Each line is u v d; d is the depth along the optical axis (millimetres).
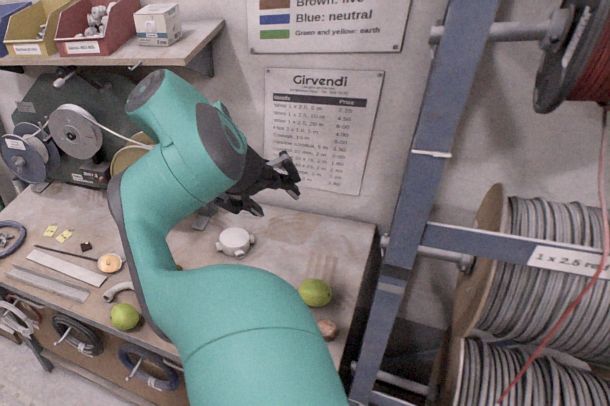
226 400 275
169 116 495
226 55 1065
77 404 1850
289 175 652
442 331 1250
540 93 578
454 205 995
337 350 903
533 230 673
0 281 1334
